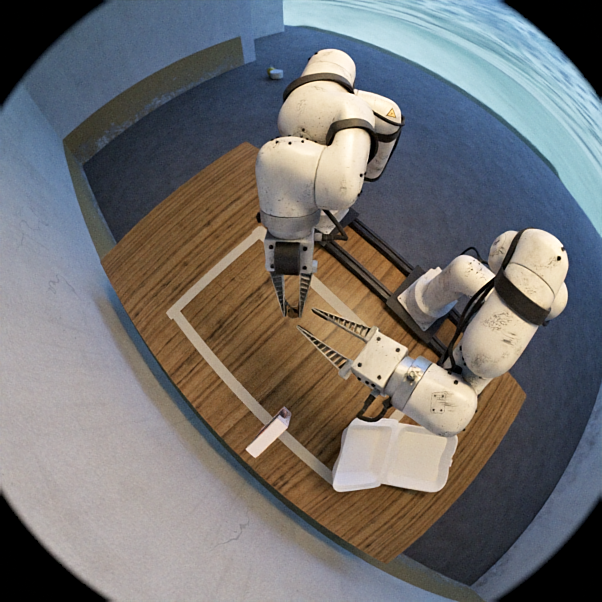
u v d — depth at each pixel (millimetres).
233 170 926
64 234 841
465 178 1942
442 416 257
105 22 834
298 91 265
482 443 645
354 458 617
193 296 781
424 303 662
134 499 335
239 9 1671
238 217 862
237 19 1808
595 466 794
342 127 242
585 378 1395
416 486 566
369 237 809
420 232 1751
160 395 815
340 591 441
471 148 2090
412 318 730
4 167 422
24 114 682
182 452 644
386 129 379
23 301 388
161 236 844
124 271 806
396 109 354
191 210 873
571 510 705
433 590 655
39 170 792
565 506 805
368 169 532
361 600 421
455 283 509
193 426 848
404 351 320
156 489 417
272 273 407
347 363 363
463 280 487
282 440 666
